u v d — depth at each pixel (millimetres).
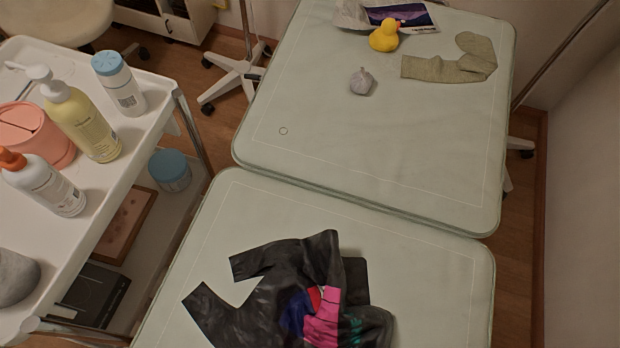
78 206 631
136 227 946
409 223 813
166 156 969
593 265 1177
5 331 565
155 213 987
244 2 1450
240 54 1885
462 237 812
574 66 1523
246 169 861
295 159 855
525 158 1666
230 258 740
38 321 543
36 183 540
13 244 619
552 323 1285
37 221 637
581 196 1325
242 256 743
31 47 800
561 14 1370
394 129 901
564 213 1390
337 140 879
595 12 1029
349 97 937
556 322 1267
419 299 724
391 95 947
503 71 1002
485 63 1001
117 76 644
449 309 721
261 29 1853
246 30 1561
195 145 879
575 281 1232
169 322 689
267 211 793
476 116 926
